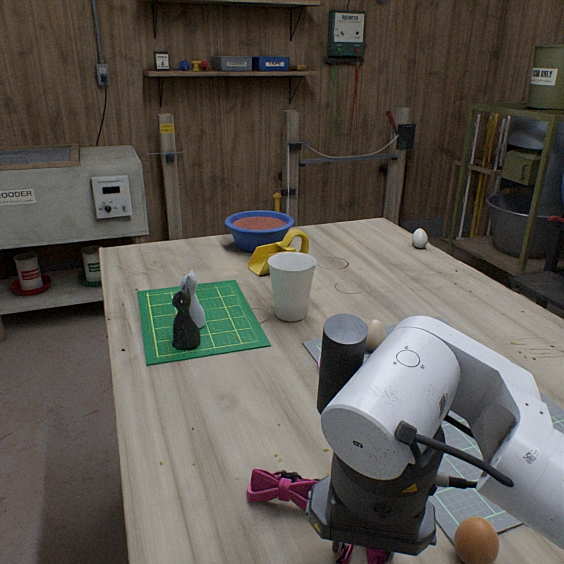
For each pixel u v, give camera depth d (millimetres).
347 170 3515
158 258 1312
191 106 2993
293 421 745
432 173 3771
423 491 405
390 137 3532
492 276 3299
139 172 2405
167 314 1031
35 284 2638
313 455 683
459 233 3849
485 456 381
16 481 1703
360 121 3406
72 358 2376
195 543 560
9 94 2655
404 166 3663
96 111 2828
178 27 2808
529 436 327
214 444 700
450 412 762
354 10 3107
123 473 650
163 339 943
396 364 360
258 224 1353
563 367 881
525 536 573
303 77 3157
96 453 1824
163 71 2697
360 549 555
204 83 2969
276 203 3160
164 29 2788
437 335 385
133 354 902
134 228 2499
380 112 3432
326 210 3579
